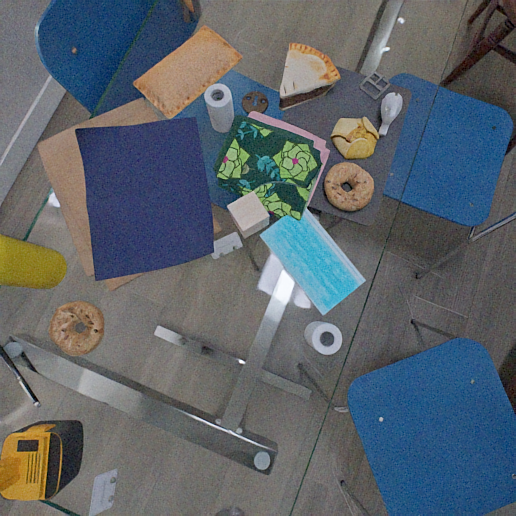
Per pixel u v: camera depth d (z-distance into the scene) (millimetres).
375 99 573
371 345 1223
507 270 1276
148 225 530
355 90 580
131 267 519
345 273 523
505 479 735
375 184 548
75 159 551
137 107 572
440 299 1255
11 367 490
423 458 748
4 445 425
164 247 524
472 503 729
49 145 561
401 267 1276
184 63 559
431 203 850
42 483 414
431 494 732
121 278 517
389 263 1279
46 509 1120
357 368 1208
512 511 1123
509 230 1305
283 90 536
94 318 486
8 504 1121
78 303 494
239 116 543
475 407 765
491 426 757
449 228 1305
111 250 523
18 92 1219
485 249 1291
